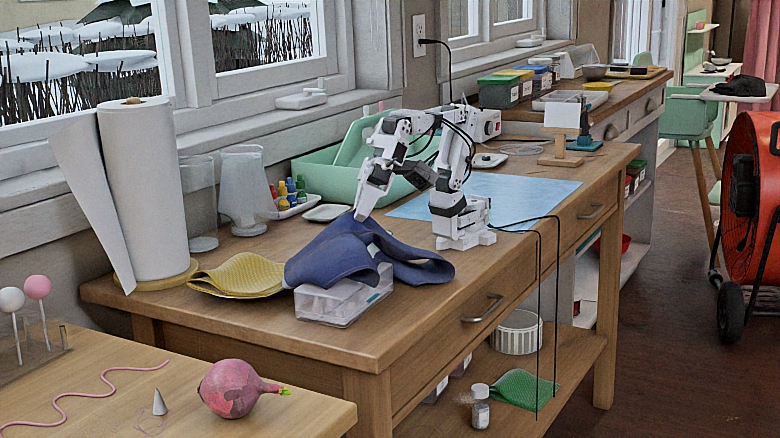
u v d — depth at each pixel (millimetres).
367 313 1145
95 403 1006
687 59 5573
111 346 1163
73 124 1178
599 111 2319
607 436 2221
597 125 2387
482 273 1286
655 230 3919
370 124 1784
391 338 1063
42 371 1095
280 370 1182
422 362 1216
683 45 5474
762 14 6055
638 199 3355
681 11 5378
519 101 2514
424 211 1617
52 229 1250
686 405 2361
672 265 3457
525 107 2434
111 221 1208
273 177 1738
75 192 1177
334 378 1130
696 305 3046
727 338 2681
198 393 1021
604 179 1868
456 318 1308
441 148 1351
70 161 1178
